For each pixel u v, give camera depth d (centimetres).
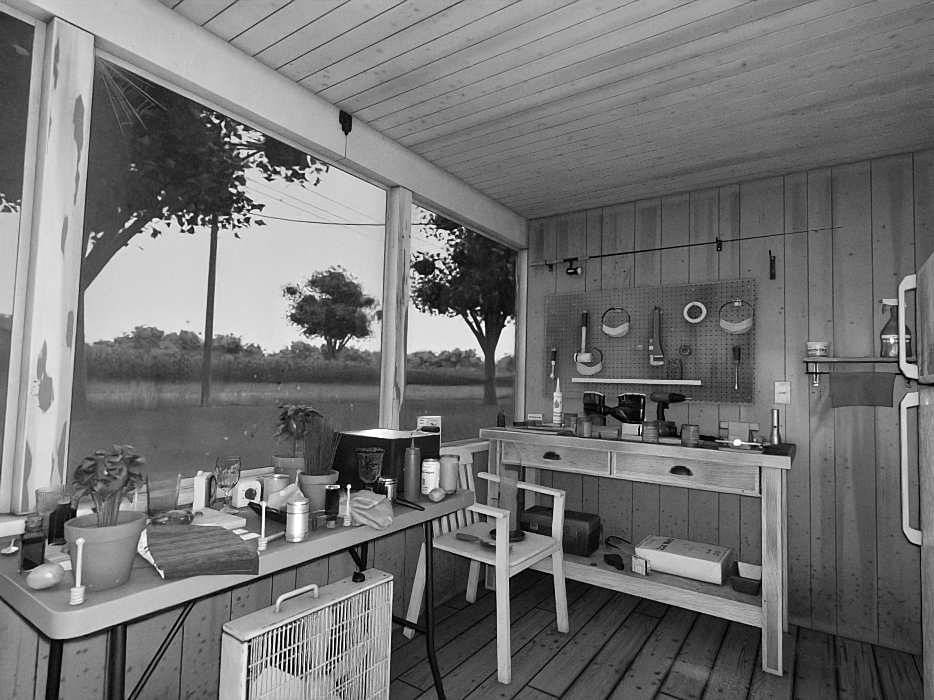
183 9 154.2
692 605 224.9
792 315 255.7
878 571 231.1
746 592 222.6
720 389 270.0
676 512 280.9
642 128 218.2
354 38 165.3
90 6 137.2
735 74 178.9
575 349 317.4
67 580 98.3
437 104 203.5
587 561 258.5
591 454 253.6
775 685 196.9
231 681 123.4
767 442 234.5
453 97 198.2
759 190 267.3
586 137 227.4
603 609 259.4
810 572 245.6
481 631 233.2
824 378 246.7
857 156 238.8
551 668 204.4
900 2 143.9
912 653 223.3
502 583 198.0
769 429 258.4
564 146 236.6
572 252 325.0
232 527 134.0
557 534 236.8
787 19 151.7
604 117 210.0
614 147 236.3
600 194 295.1
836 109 199.4
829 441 244.1
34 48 132.1
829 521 242.3
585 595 276.0
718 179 269.4
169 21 154.0
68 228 133.1
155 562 101.7
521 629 236.1
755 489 212.9
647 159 247.9
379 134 228.0
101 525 102.0
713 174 263.3
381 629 158.1
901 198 234.4
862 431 237.3
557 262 324.4
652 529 287.5
